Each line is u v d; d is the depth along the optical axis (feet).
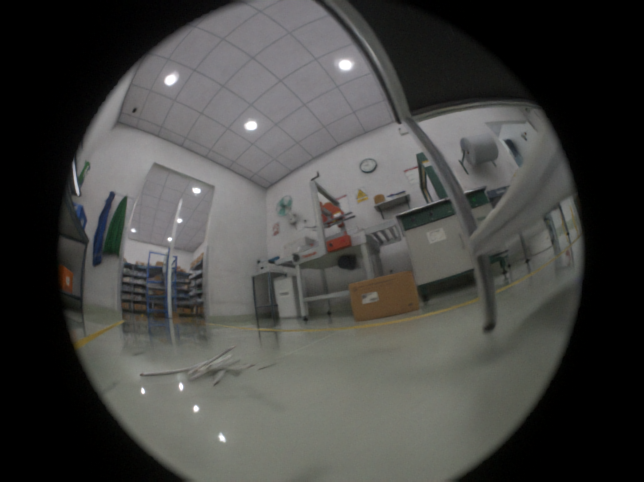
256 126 7.323
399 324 2.174
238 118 6.435
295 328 3.826
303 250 6.318
